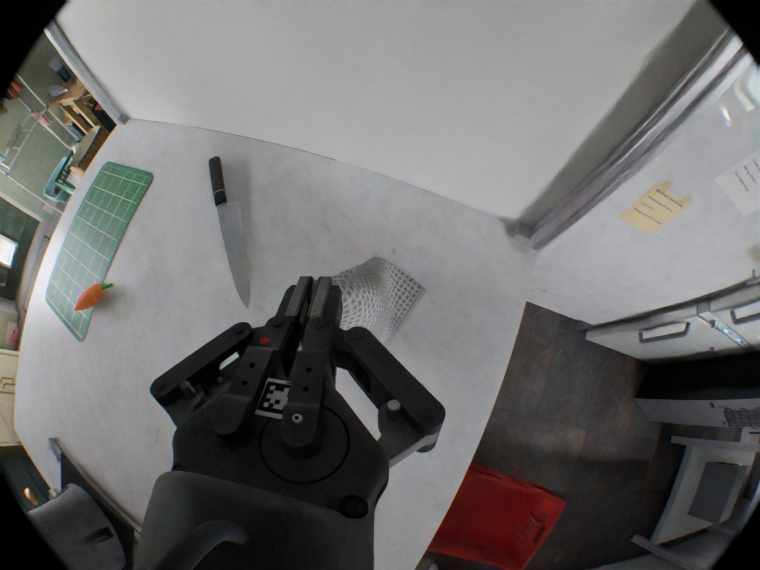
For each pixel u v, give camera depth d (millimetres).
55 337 429
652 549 759
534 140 332
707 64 94
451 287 504
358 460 86
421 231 527
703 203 339
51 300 449
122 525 301
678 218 415
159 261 494
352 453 88
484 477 971
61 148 1240
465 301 499
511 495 1103
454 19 218
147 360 445
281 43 305
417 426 99
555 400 1237
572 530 1045
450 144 409
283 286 493
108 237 499
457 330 487
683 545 843
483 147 387
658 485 1084
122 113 576
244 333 130
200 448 82
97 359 432
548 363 1281
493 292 505
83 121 1168
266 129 524
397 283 493
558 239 706
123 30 257
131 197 526
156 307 471
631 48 151
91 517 260
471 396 461
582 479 1128
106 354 438
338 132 473
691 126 240
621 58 168
